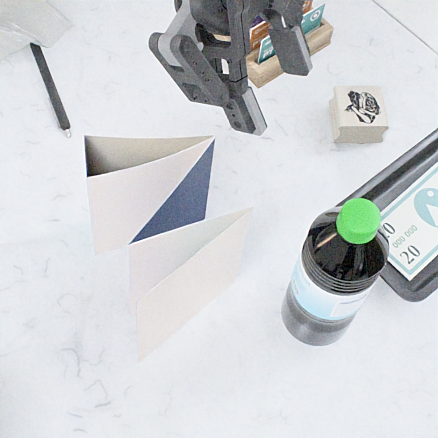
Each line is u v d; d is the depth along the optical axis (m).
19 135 0.889
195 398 0.769
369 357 0.794
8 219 0.844
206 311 0.808
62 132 0.893
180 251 0.720
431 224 0.855
